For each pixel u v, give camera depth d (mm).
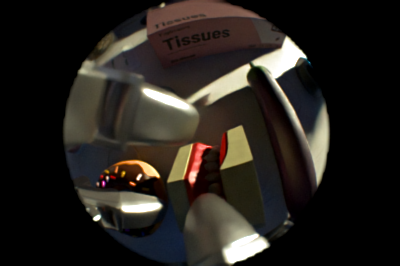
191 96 160
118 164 121
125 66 182
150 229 100
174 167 83
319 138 126
